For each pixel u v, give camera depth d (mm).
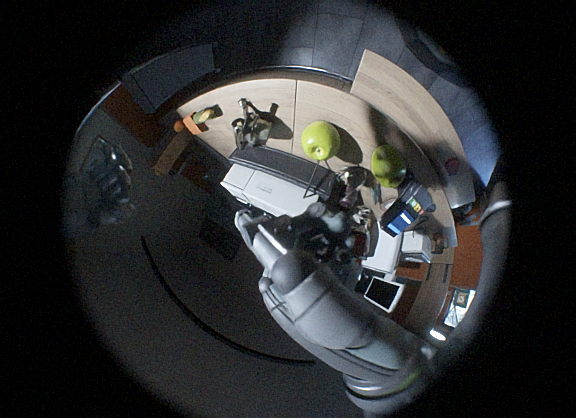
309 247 118
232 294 1940
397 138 105
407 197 129
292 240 89
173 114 199
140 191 595
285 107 189
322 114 173
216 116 256
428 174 85
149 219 900
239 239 2350
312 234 107
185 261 1858
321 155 201
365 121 130
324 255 118
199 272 1920
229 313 1280
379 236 411
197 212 2354
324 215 82
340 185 398
